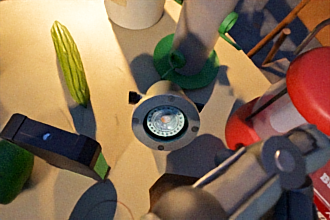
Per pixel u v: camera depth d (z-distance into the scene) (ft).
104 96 1.304
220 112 1.371
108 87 1.330
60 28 1.317
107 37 1.474
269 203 0.245
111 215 1.065
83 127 1.214
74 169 0.938
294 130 0.337
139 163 1.180
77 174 1.116
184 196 0.220
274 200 0.251
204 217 0.204
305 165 0.275
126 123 1.257
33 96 1.243
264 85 1.502
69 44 1.266
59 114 1.223
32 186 1.066
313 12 1.997
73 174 1.113
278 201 0.301
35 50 1.359
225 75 1.488
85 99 1.201
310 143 0.304
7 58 1.312
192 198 0.216
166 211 0.213
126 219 1.067
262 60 4.712
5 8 1.450
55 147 0.631
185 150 1.244
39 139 0.634
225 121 1.352
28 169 0.991
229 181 0.250
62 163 0.853
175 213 0.207
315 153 0.293
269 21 5.221
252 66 1.552
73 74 1.203
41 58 1.343
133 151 1.201
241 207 0.225
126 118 1.269
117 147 1.197
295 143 0.305
